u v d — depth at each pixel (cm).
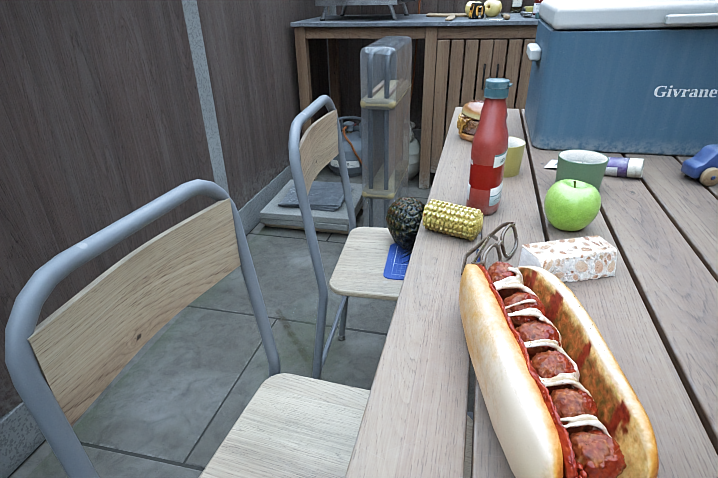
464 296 47.4
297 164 93.4
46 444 128.4
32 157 117.9
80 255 49.0
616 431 33.5
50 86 120.8
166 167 168.4
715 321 52.0
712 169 83.4
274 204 238.1
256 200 238.6
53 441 47.4
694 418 40.8
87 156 133.3
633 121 98.1
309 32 255.5
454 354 48.0
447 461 37.4
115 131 143.4
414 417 41.2
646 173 91.2
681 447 38.3
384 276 113.1
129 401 140.4
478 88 246.7
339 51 328.5
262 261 210.0
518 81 255.8
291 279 196.4
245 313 176.9
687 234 69.5
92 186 136.1
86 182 134.2
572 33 93.6
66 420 48.2
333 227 224.7
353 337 163.2
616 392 34.2
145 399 140.9
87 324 51.0
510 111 137.1
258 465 69.5
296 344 160.7
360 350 157.4
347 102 343.2
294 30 256.0
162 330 169.0
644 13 89.4
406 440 39.2
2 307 114.4
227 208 72.3
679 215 75.0
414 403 42.6
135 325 59.0
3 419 117.2
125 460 123.2
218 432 129.8
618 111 97.9
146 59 153.4
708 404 42.1
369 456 37.9
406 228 116.8
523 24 226.9
